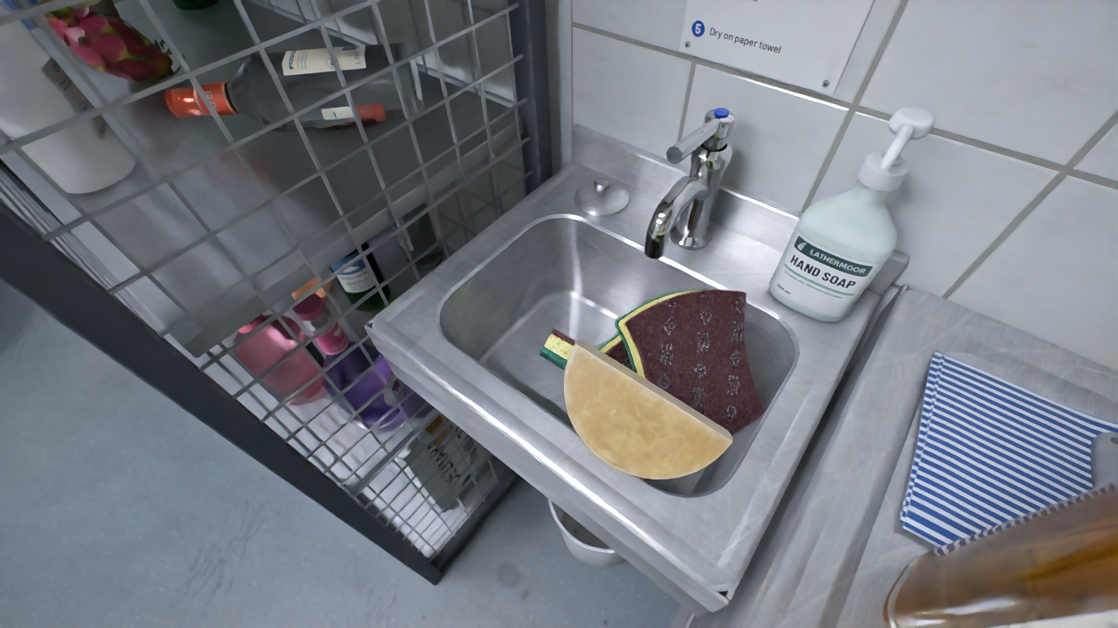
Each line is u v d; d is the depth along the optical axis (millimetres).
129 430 1373
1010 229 391
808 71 404
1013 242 395
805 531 324
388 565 1143
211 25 789
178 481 1280
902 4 344
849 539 322
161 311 417
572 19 516
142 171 544
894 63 367
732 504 363
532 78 545
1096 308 388
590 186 589
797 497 360
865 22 362
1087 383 388
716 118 421
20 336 1590
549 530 1183
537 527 1188
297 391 508
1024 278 406
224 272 444
